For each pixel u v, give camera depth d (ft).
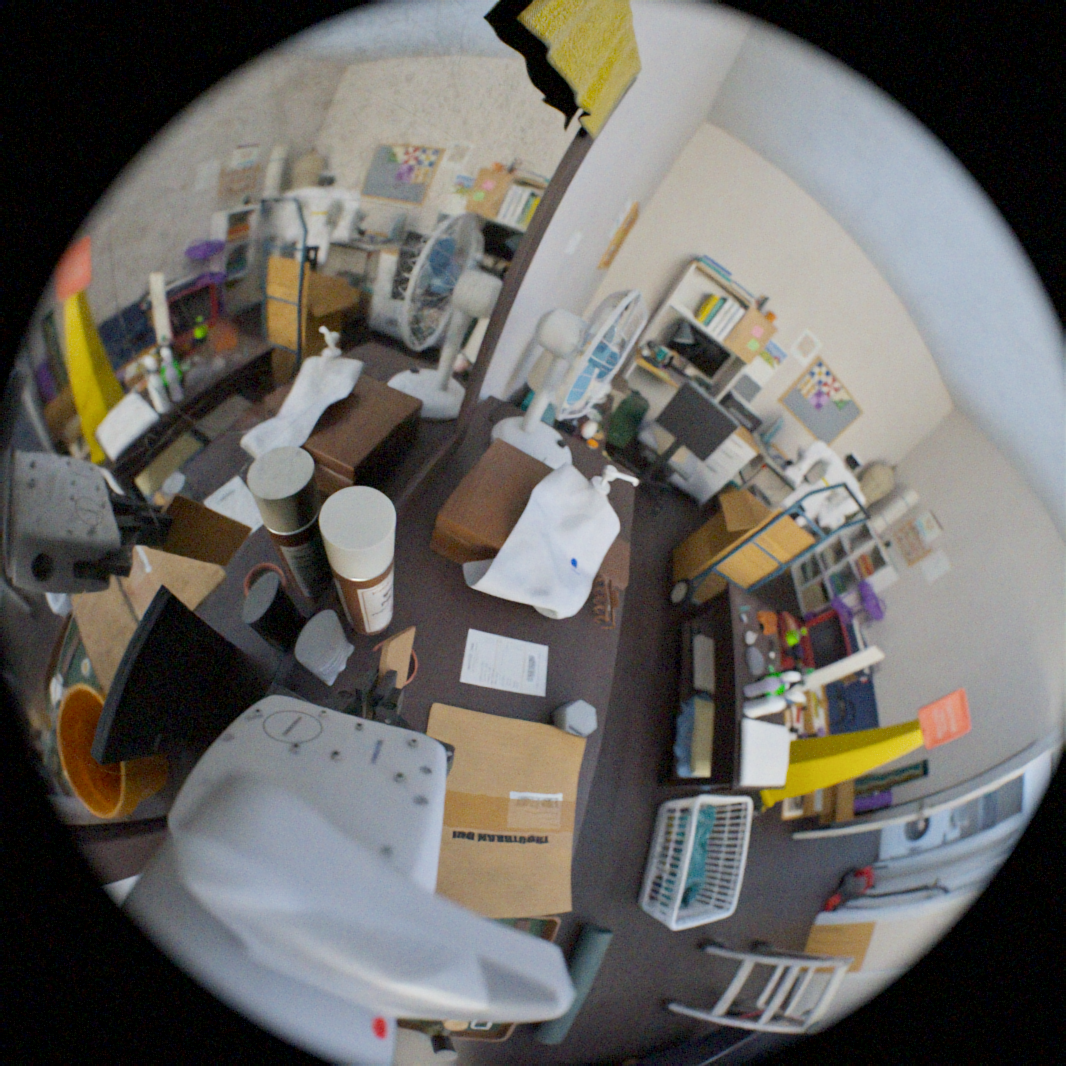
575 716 1.310
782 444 8.480
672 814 3.306
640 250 5.951
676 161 3.852
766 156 2.765
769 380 7.290
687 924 1.936
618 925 2.352
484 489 1.610
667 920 2.018
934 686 3.679
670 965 1.879
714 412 4.979
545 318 1.648
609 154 1.276
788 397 7.343
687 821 2.995
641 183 2.809
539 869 0.935
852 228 2.964
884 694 5.118
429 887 0.203
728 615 4.526
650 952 2.062
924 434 5.732
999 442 2.490
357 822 0.219
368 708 0.551
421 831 0.248
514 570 1.422
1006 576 2.276
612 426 7.931
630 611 5.541
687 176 4.089
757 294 5.762
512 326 2.292
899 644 5.303
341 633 0.988
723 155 3.296
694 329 6.600
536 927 0.750
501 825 1.022
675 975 1.721
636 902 2.639
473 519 1.480
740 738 3.173
